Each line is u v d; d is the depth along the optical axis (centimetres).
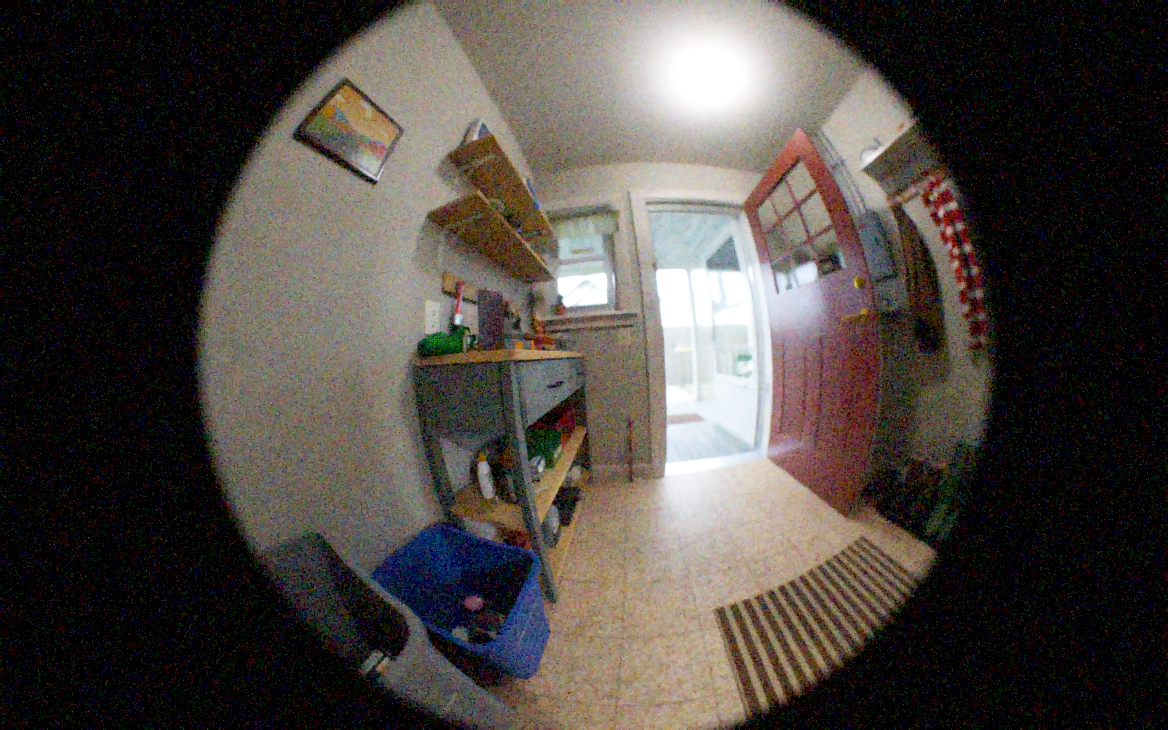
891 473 38.5
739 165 125.7
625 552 73.9
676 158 132.9
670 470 145.3
